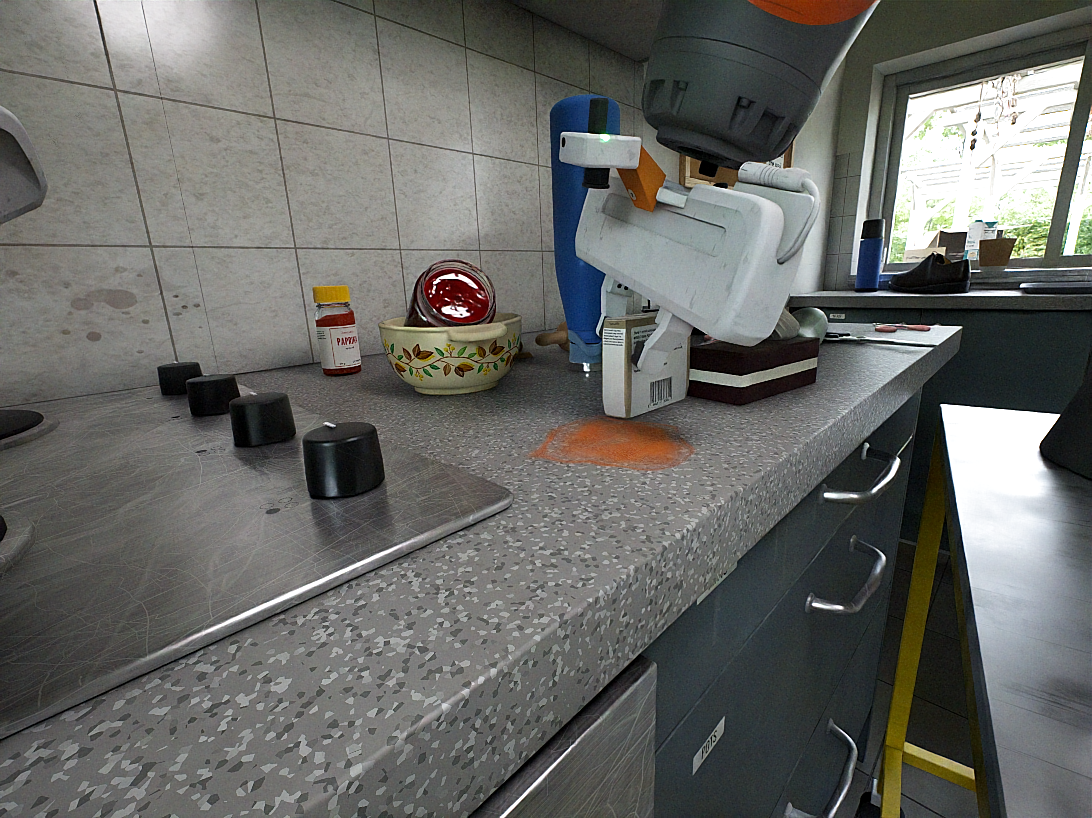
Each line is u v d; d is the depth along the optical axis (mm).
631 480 257
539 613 158
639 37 969
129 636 146
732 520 240
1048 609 300
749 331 272
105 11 493
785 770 565
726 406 390
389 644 147
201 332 589
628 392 356
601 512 224
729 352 384
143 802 104
